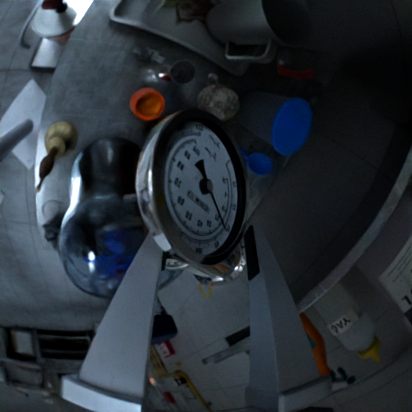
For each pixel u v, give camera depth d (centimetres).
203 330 82.1
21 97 53.4
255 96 40.6
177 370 89.4
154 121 36.6
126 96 31.4
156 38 25.5
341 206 43.4
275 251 59.5
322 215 48.1
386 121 30.4
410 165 11.3
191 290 93.3
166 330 14.9
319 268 46.2
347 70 36.5
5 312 119.0
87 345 263.9
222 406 58.7
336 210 44.6
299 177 55.3
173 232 7.0
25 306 140.3
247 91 43.1
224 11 20.1
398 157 28.6
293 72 33.1
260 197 64.2
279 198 60.7
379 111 31.0
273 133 36.0
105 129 33.5
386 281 14.3
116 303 5.7
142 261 7.5
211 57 30.9
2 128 54.0
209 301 81.5
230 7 18.5
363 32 15.4
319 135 49.7
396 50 11.5
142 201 6.7
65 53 18.2
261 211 66.1
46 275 138.6
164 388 113.9
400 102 24.6
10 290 113.9
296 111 35.0
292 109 34.1
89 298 196.2
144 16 20.5
